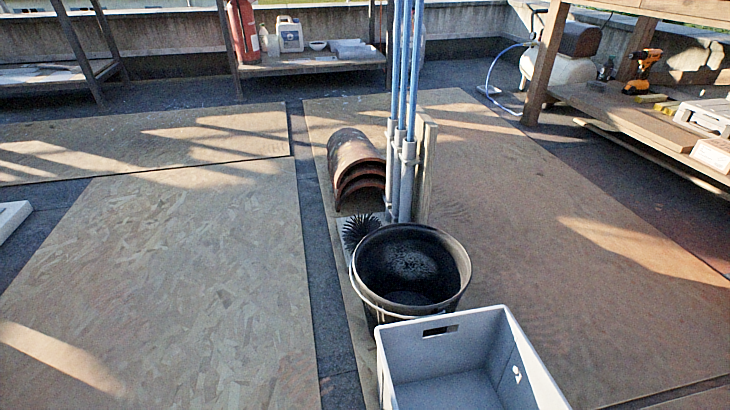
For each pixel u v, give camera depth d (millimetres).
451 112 2298
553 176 1638
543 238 1285
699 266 1167
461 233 1312
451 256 939
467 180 1615
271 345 944
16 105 2495
